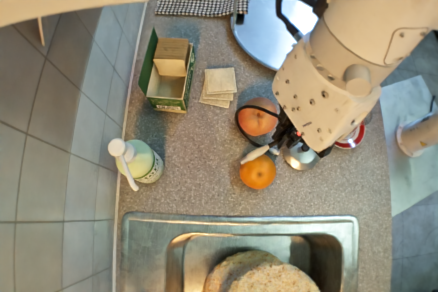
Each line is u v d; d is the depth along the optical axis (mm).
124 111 569
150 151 449
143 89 482
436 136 576
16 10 79
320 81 216
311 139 271
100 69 433
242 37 612
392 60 154
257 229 512
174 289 563
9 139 225
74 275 345
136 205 530
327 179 533
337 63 176
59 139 322
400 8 116
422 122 621
